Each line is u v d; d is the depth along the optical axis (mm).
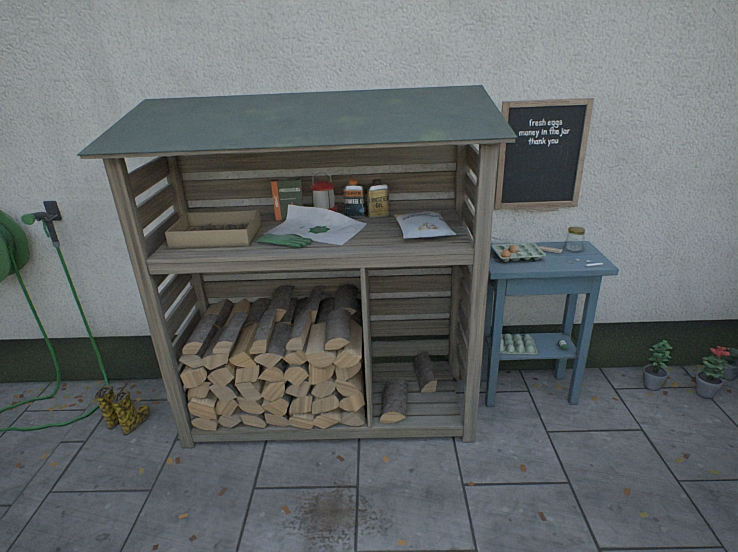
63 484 2205
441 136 1671
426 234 1971
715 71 2117
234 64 2130
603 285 2577
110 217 2447
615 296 2605
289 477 2189
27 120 2246
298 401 2258
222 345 2116
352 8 2030
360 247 1964
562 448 2276
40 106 2218
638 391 2608
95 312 2691
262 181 2318
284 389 2220
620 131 2232
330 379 2228
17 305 2679
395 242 1997
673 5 2010
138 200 2407
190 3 2030
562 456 2233
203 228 2214
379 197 2238
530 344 2487
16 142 2290
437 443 2335
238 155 2265
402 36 2073
